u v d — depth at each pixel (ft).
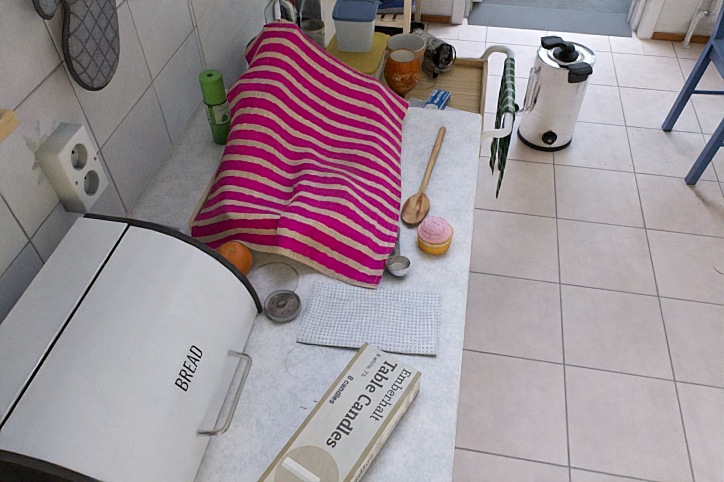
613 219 7.626
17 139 2.562
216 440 2.573
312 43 3.737
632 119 9.093
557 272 7.033
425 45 5.032
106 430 2.121
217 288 2.703
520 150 8.605
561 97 7.909
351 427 2.438
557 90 7.848
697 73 8.151
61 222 2.929
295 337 2.931
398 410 2.514
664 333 6.432
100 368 2.226
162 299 2.494
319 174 3.383
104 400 2.170
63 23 2.654
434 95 5.020
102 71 2.902
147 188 3.689
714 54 7.802
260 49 3.605
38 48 2.619
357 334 2.919
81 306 2.377
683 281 6.921
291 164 3.487
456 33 10.961
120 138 3.348
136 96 3.457
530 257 7.197
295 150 3.533
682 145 8.648
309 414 2.479
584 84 7.862
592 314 6.612
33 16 2.564
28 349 2.227
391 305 3.033
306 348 2.887
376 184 3.519
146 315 2.423
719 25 7.637
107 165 3.259
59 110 2.808
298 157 3.504
